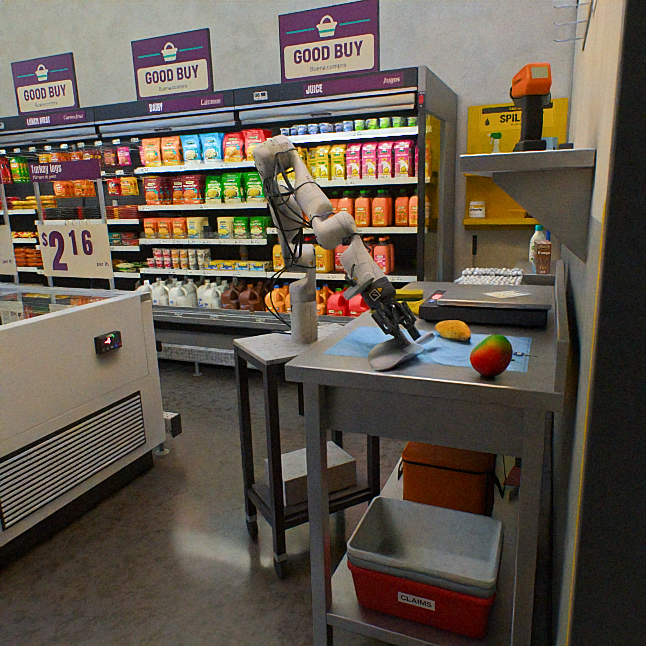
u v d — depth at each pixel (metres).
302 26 3.320
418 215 3.152
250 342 1.855
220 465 2.608
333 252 3.917
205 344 4.009
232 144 4.015
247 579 1.824
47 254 2.614
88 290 2.549
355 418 1.261
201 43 3.610
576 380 1.031
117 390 2.308
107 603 1.735
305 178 1.369
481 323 1.515
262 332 3.763
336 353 1.270
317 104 3.252
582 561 0.647
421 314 1.546
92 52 5.043
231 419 3.145
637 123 0.529
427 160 3.199
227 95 3.457
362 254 1.271
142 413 2.455
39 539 2.048
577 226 0.983
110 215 4.747
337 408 1.274
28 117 4.146
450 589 1.244
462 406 1.153
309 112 3.285
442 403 1.169
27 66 4.235
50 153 4.908
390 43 3.994
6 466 1.843
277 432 1.710
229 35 4.474
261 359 1.675
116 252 5.300
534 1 3.581
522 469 1.076
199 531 2.095
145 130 3.792
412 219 3.540
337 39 3.255
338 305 3.660
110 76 5.024
